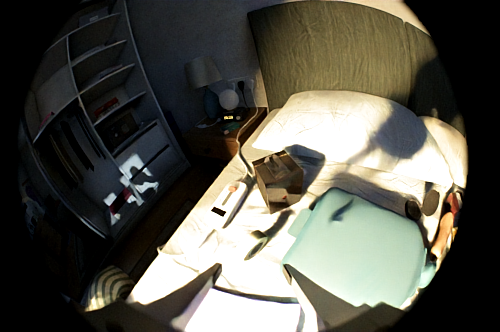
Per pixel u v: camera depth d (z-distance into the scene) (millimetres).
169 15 575
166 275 190
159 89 1226
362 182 242
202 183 1214
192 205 1032
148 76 1161
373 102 252
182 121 1402
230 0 424
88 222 554
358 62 355
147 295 146
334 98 321
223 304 136
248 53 652
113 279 155
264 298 141
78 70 385
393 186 194
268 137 346
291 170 216
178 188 1237
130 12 545
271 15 396
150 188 1155
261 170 234
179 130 1407
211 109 830
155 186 1205
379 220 131
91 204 853
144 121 1355
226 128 661
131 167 969
